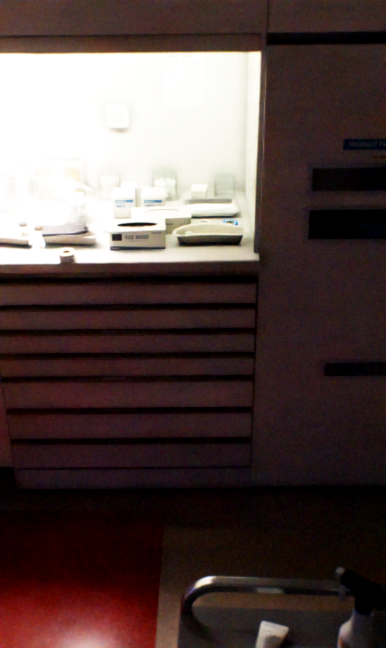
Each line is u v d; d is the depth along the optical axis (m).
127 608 2.649
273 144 2.431
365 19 2.241
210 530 2.946
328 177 2.484
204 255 2.623
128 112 2.935
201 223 2.741
